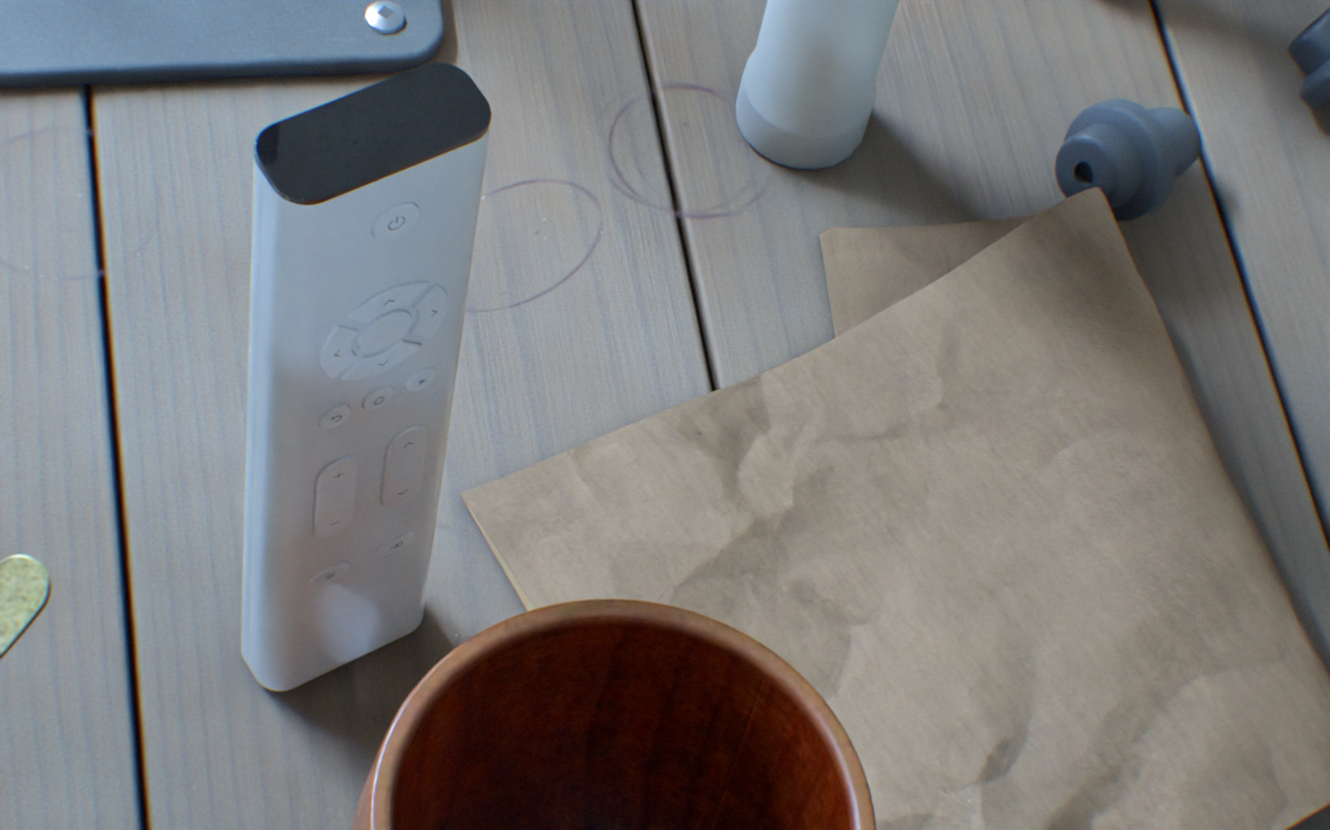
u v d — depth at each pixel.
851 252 0.693
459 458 0.649
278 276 0.482
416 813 0.525
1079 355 0.665
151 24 0.696
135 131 0.686
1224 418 0.684
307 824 0.596
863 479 0.658
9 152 0.677
